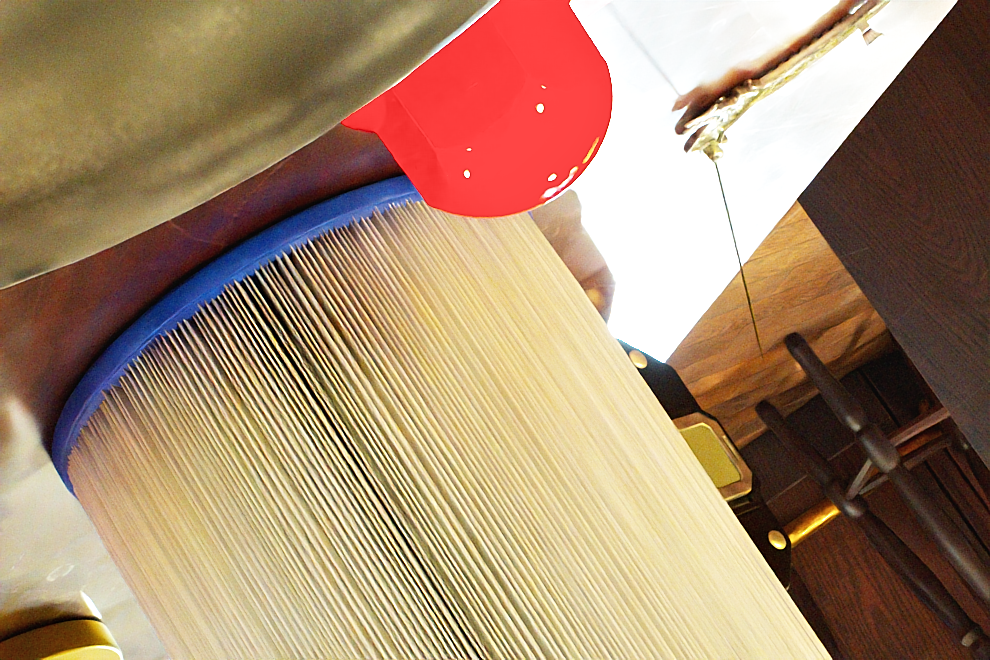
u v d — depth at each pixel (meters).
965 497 3.791
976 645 3.473
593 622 0.421
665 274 0.621
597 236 0.561
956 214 1.677
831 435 3.828
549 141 0.381
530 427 0.437
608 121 0.395
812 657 0.451
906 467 3.610
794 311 3.269
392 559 0.422
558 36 0.387
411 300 0.442
